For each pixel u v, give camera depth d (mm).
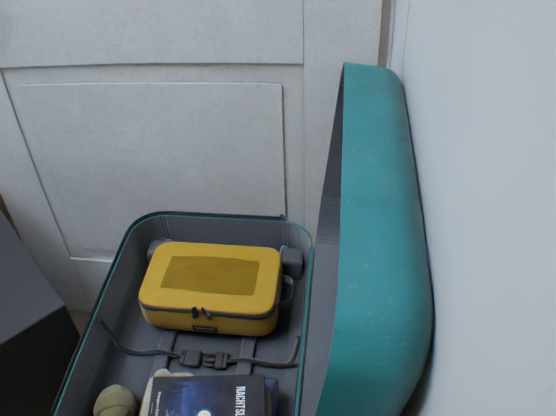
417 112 620
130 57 1035
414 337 427
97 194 1296
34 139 1207
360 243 480
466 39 377
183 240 1099
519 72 259
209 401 758
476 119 347
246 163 1184
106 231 1380
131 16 976
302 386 773
